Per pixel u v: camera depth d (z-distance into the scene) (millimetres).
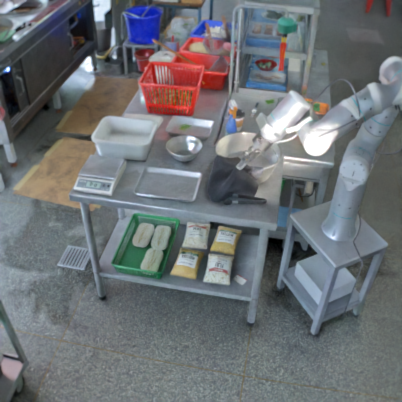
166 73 2874
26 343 2266
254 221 1886
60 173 3314
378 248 2063
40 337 2297
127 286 2564
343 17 6069
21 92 3293
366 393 2098
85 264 2672
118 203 1965
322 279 2299
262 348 2285
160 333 2340
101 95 4202
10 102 3510
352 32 5637
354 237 2111
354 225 2099
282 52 2246
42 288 2534
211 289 2281
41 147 3567
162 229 2535
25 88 3362
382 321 2409
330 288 2087
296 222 2191
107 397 2069
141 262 2401
